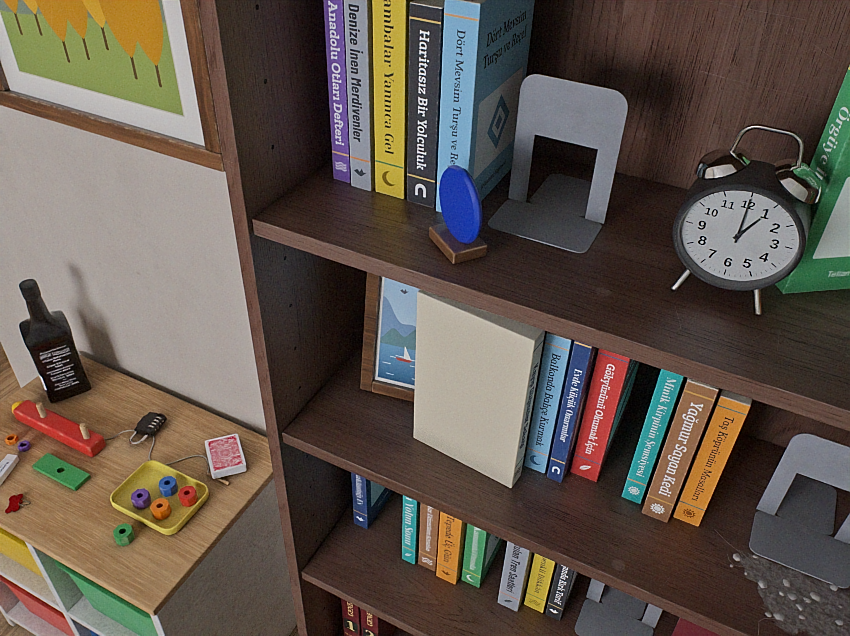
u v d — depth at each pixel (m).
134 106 1.111
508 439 0.796
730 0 0.661
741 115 0.711
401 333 0.908
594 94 0.648
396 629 1.336
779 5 0.646
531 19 0.710
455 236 0.666
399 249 0.673
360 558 1.106
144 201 1.248
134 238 1.321
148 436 1.453
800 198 0.539
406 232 0.695
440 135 0.675
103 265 1.418
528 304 0.614
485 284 0.634
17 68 1.188
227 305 1.304
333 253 0.681
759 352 0.575
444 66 0.635
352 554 1.110
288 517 0.997
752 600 0.740
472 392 0.789
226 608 1.395
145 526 1.292
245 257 0.733
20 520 1.294
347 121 0.723
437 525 1.020
